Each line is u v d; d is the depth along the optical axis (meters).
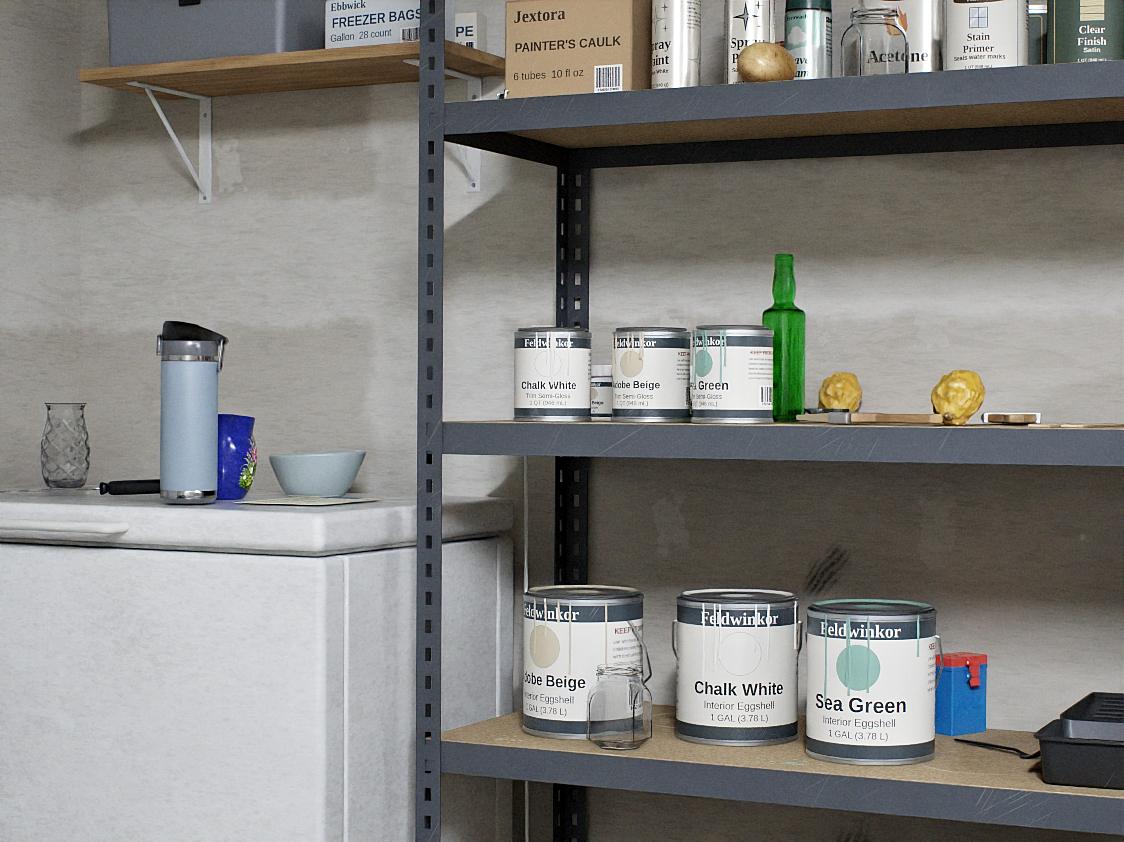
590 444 2.744
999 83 2.503
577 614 2.852
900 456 2.560
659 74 2.772
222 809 2.829
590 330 3.260
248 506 2.918
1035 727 2.956
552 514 3.290
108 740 2.914
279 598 2.787
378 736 2.887
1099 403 2.915
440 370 2.839
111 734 2.911
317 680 2.763
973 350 2.993
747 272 3.145
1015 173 2.965
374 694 2.877
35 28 3.585
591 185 3.258
